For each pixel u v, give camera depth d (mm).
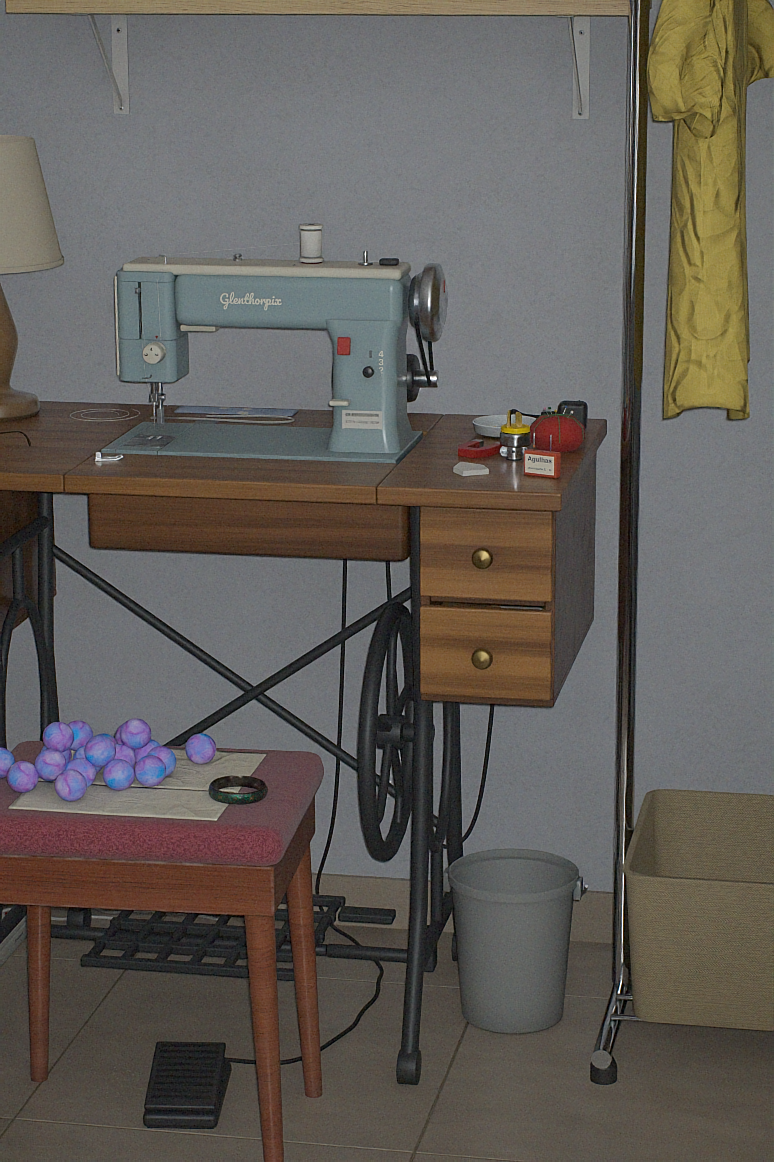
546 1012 3455
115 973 3655
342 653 3658
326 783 3785
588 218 3518
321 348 3631
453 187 3542
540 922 3406
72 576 3782
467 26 3487
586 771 3707
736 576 3599
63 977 3642
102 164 3626
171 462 3238
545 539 3092
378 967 3664
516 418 3240
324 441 3343
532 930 3405
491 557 3083
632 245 3244
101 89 3601
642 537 3610
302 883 3190
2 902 2985
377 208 3569
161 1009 3536
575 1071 3344
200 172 3603
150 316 3303
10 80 3622
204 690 3786
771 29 3380
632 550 3338
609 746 3692
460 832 3566
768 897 3254
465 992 3474
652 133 3475
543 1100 3264
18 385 3727
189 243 3630
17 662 3831
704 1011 3317
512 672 3139
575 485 3187
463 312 3581
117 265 3657
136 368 3323
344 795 3785
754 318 3509
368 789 3269
